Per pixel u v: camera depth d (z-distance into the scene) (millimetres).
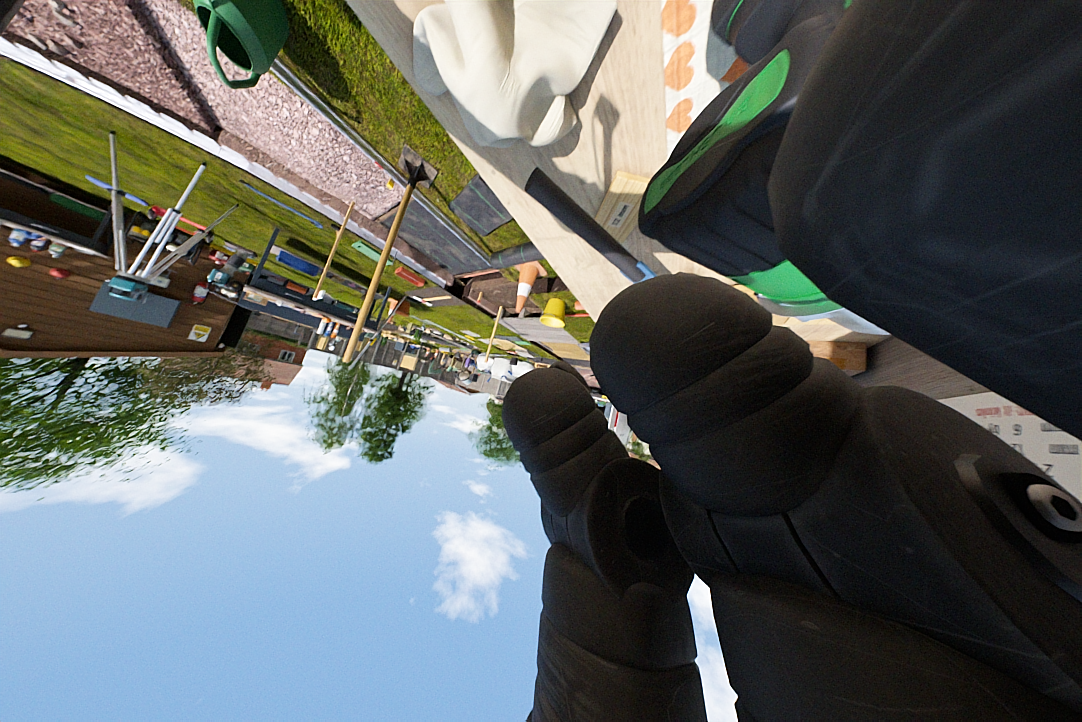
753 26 149
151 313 3907
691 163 102
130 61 1380
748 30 151
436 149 1269
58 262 3412
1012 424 300
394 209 2198
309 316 3535
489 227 1747
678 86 231
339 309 3387
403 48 258
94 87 1535
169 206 3050
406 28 242
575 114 268
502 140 275
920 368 442
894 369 500
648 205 126
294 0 855
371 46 923
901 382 478
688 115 250
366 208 2277
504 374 8763
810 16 125
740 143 82
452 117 313
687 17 192
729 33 164
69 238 3202
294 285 5502
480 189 1425
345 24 878
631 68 228
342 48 950
